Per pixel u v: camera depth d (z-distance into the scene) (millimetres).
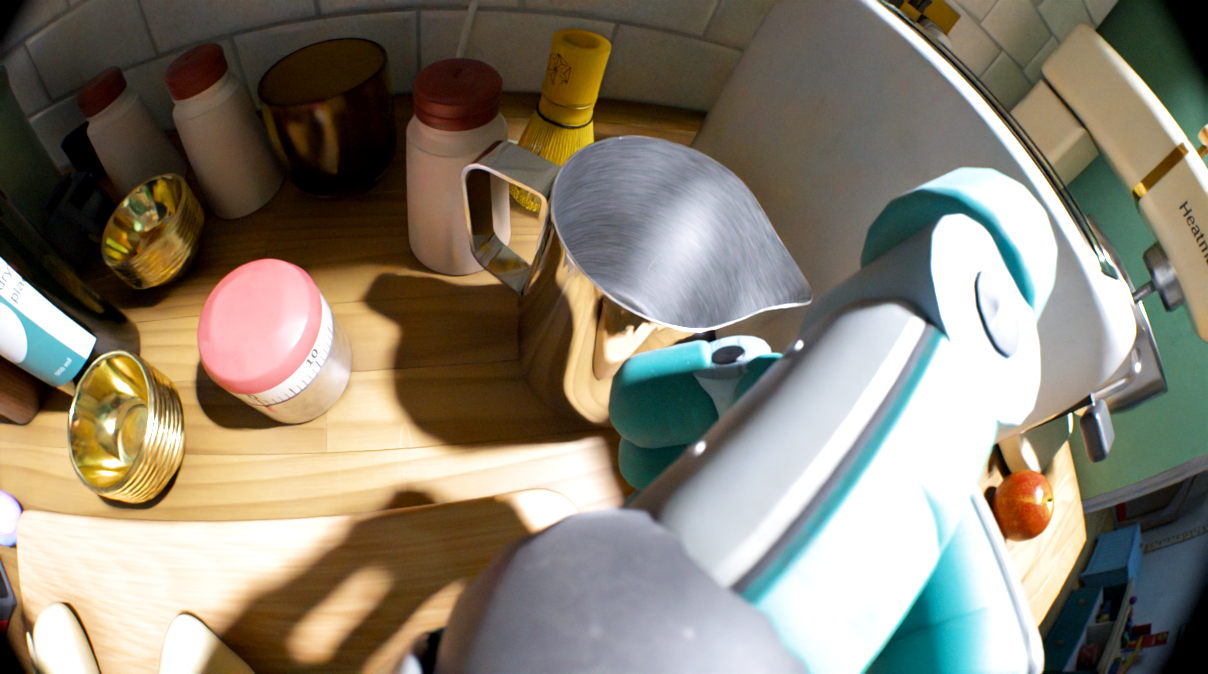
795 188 177
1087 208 293
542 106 210
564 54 176
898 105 117
